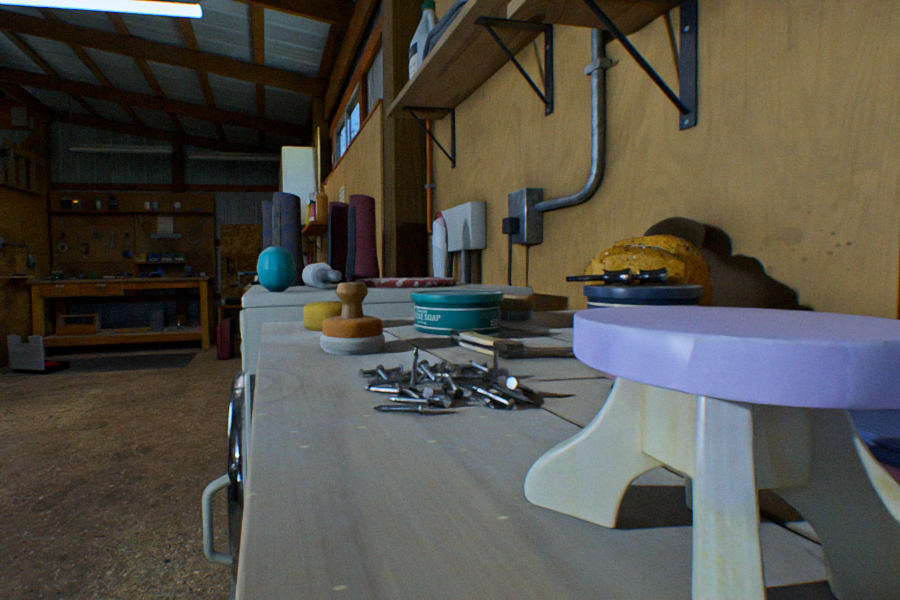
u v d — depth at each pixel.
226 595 1.293
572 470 0.120
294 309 0.712
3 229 4.721
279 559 0.106
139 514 1.744
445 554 0.107
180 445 2.446
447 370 0.289
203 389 3.632
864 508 0.084
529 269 0.960
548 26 0.862
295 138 5.784
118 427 2.756
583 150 0.787
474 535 0.114
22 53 4.279
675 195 0.610
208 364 4.636
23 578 1.378
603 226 0.745
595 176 0.737
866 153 0.409
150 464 2.206
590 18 0.628
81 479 2.054
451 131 1.333
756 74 0.503
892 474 0.119
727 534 0.077
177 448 2.405
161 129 6.048
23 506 1.819
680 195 0.603
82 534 1.614
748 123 0.513
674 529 0.114
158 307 6.169
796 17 0.461
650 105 0.646
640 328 0.075
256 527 0.120
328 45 3.312
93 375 4.220
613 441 0.113
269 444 0.178
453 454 0.164
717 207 0.553
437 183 1.461
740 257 0.527
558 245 0.862
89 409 3.140
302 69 3.849
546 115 0.884
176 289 6.031
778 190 0.484
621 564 0.101
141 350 5.588
